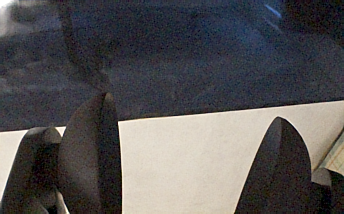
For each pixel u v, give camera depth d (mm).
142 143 548
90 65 190
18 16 148
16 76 182
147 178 661
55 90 200
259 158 76
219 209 935
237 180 773
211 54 203
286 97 259
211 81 225
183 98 234
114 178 79
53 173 54
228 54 206
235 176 749
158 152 583
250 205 73
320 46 214
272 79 236
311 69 235
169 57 199
